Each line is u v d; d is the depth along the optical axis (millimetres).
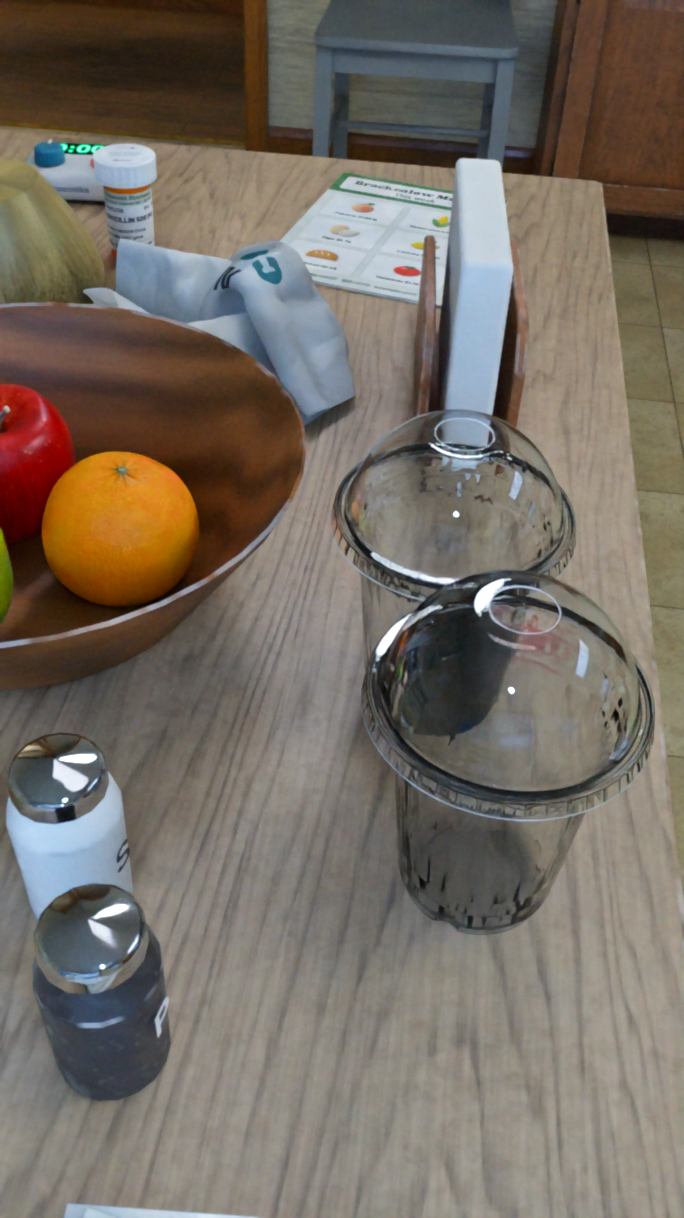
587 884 460
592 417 724
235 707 525
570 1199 369
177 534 532
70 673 497
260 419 580
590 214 964
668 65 2396
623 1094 396
